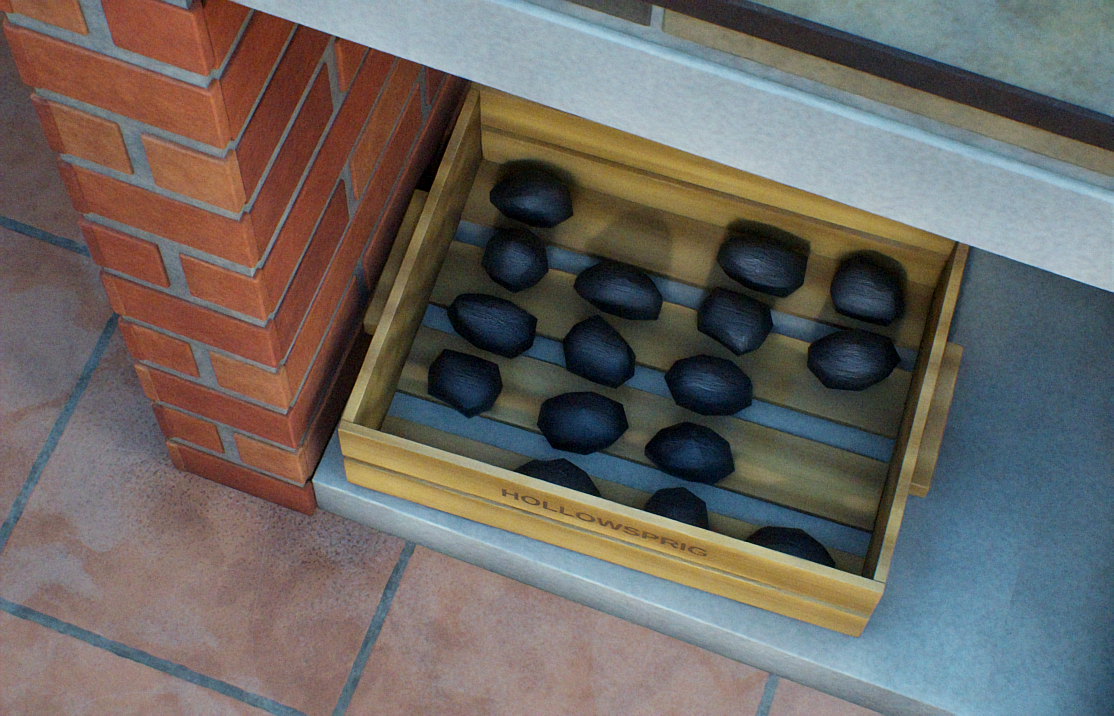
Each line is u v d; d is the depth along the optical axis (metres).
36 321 1.627
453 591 1.536
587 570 1.483
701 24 0.809
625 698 1.503
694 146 0.885
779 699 1.506
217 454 1.516
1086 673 1.457
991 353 1.566
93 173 1.148
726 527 1.492
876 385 1.545
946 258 1.541
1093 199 0.811
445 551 1.540
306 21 0.912
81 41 1.016
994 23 0.806
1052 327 1.577
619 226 1.600
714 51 0.823
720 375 1.504
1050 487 1.519
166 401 1.443
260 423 1.411
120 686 1.499
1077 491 1.518
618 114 0.885
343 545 1.550
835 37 0.781
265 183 1.158
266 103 1.105
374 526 1.550
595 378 1.520
